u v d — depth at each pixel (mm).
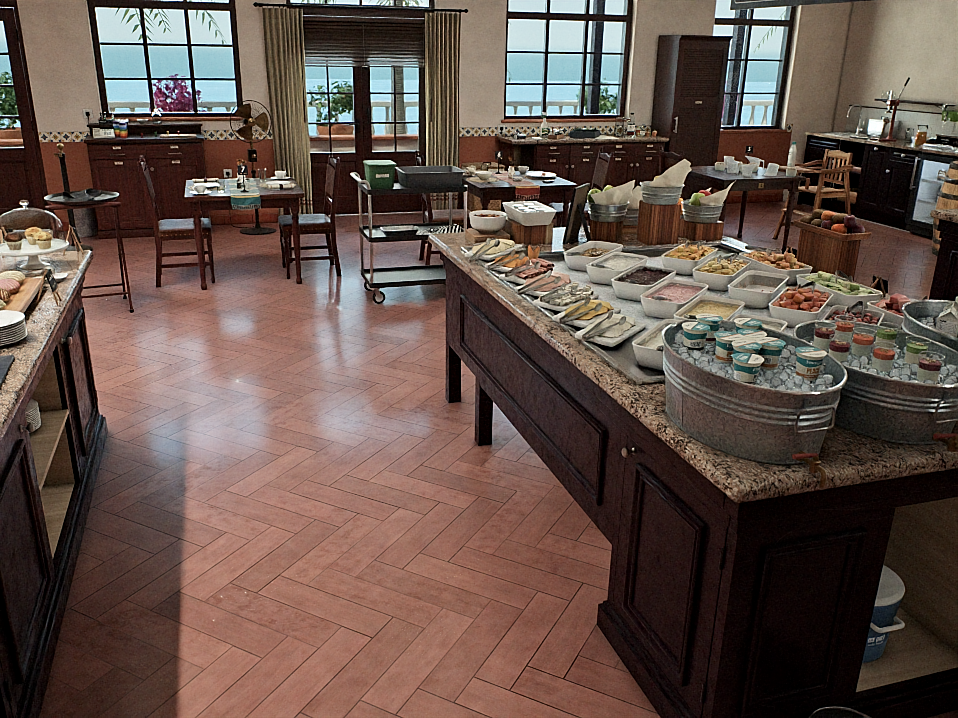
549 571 3120
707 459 1987
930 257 8139
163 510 3487
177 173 8346
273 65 8679
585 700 2501
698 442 2069
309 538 3305
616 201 4176
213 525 3384
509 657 2673
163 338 5538
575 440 2922
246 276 7070
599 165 7847
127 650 2677
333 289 6729
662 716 2426
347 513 3487
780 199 11122
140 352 5279
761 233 9113
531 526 3414
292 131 8948
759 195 11005
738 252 4066
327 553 3209
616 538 2671
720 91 9801
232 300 6394
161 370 4992
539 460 3966
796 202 11080
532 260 3625
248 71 8685
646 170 9861
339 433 4211
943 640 2592
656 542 2411
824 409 1884
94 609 2869
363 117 9411
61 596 2822
